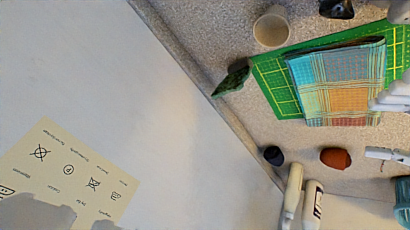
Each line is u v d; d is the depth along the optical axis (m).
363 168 0.549
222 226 0.534
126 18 0.380
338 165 0.500
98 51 0.332
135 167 0.363
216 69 0.490
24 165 0.236
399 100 0.163
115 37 0.359
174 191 0.425
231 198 0.579
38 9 0.264
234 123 0.601
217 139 0.559
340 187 0.697
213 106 0.550
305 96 0.414
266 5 0.318
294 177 0.647
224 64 0.466
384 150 0.224
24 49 0.249
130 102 0.371
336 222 0.698
